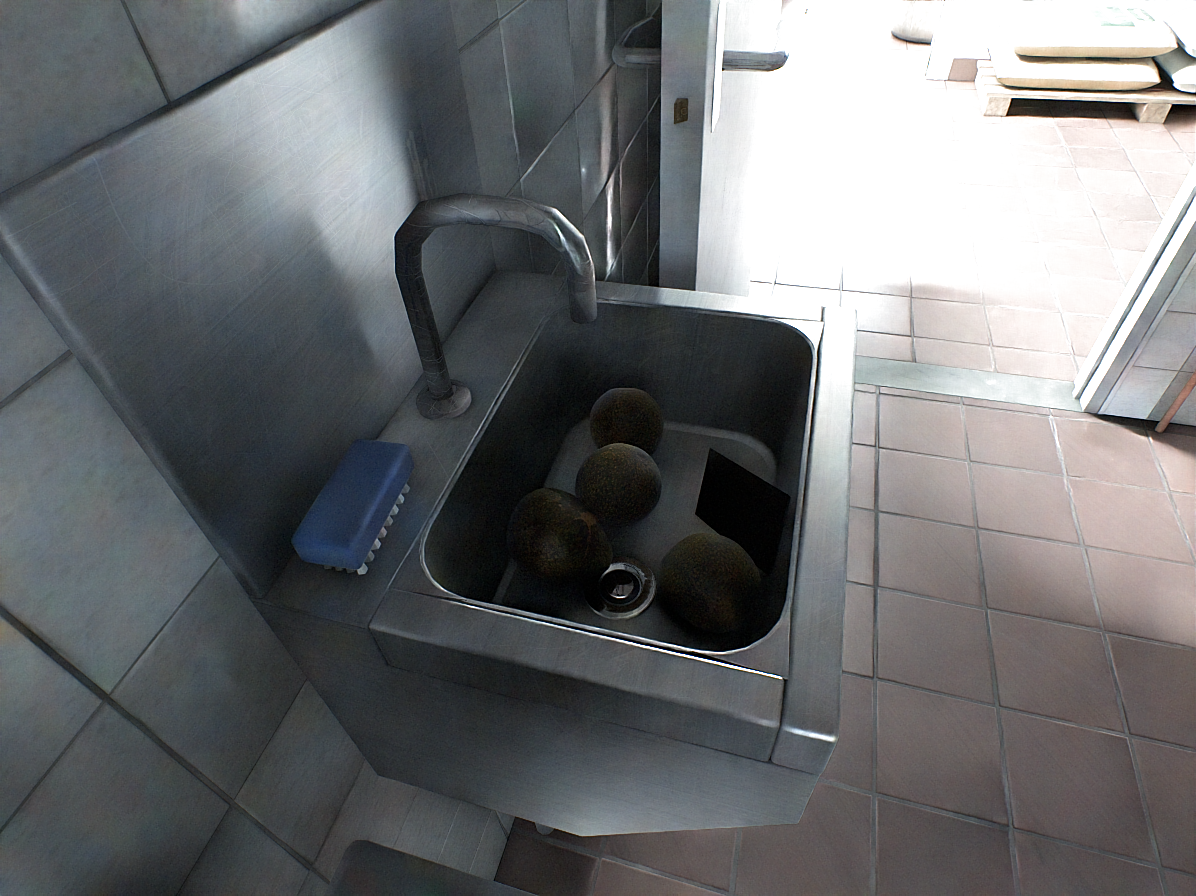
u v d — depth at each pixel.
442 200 0.433
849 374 0.564
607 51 0.993
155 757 0.395
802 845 1.111
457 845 0.908
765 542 0.532
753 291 2.221
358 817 0.637
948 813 1.133
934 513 1.561
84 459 0.325
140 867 0.397
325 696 0.537
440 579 0.488
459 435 0.539
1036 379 1.854
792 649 0.398
